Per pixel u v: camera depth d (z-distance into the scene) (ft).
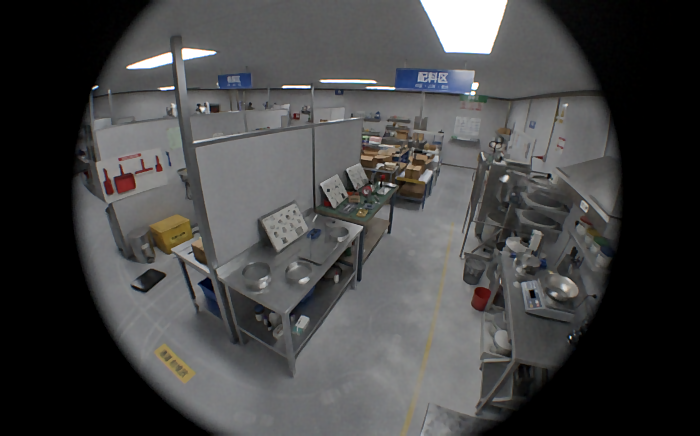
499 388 4.368
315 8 2.763
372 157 16.329
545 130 11.301
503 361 5.678
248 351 6.487
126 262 9.437
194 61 6.840
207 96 33.924
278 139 6.749
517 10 2.158
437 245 12.079
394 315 7.997
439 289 9.187
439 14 2.630
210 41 4.365
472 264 9.805
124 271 8.898
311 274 5.740
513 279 5.944
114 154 8.484
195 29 3.439
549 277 5.163
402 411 5.170
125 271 8.908
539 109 12.804
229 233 5.828
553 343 4.047
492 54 4.510
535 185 7.597
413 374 6.076
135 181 9.453
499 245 9.891
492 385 5.299
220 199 5.403
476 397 5.366
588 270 5.362
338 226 7.825
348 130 10.629
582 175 4.337
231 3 2.496
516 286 5.694
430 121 26.958
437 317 7.923
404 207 16.223
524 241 8.189
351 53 5.805
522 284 5.587
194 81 16.181
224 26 3.417
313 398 5.425
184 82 4.102
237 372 5.866
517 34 2.979
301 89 33.019
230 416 4.767
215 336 6.818
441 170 25.347
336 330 7.375
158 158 10.200
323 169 9.342
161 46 4.346
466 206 16.777
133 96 24.923
